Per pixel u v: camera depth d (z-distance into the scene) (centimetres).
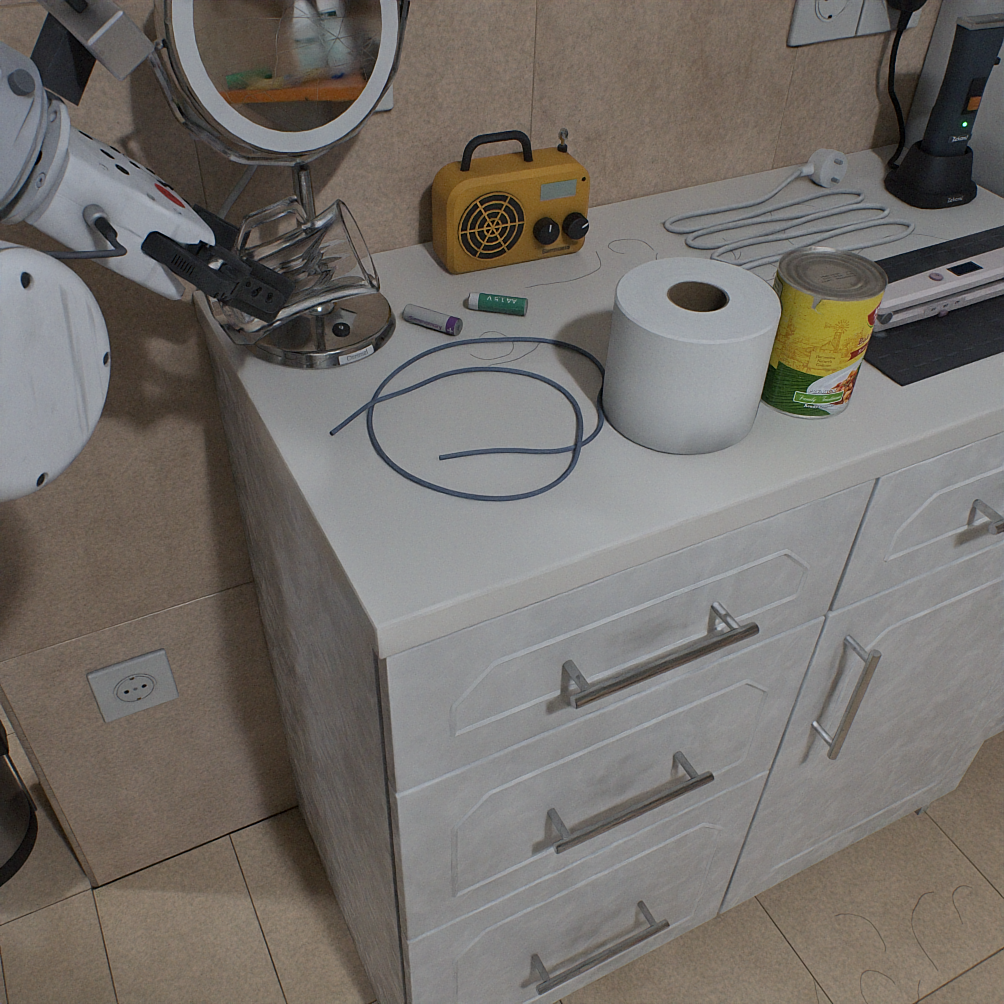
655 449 71.2
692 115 99.4
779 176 106.8
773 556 75.0
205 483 99.5
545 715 74.1
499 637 65.3
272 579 96.0
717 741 91.0
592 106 93.5
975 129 105.8
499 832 82.2
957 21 93.8
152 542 101.0
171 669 112.5
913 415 75.6
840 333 69.8
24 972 123.2
